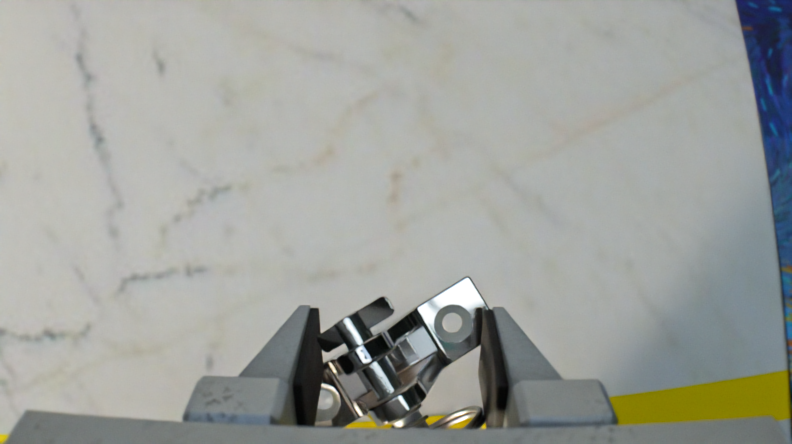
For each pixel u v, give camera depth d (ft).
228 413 0.317
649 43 0.764
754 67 0.763
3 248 0.698
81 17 0.736
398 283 0.715
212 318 0.701
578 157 0.741
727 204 0.743
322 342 0.419
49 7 0.736
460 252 0.722
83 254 0.702
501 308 0.449
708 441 0.272
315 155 0.728
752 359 0.722
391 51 0.746
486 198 0.730
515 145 0.739
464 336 0.489
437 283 0.716
